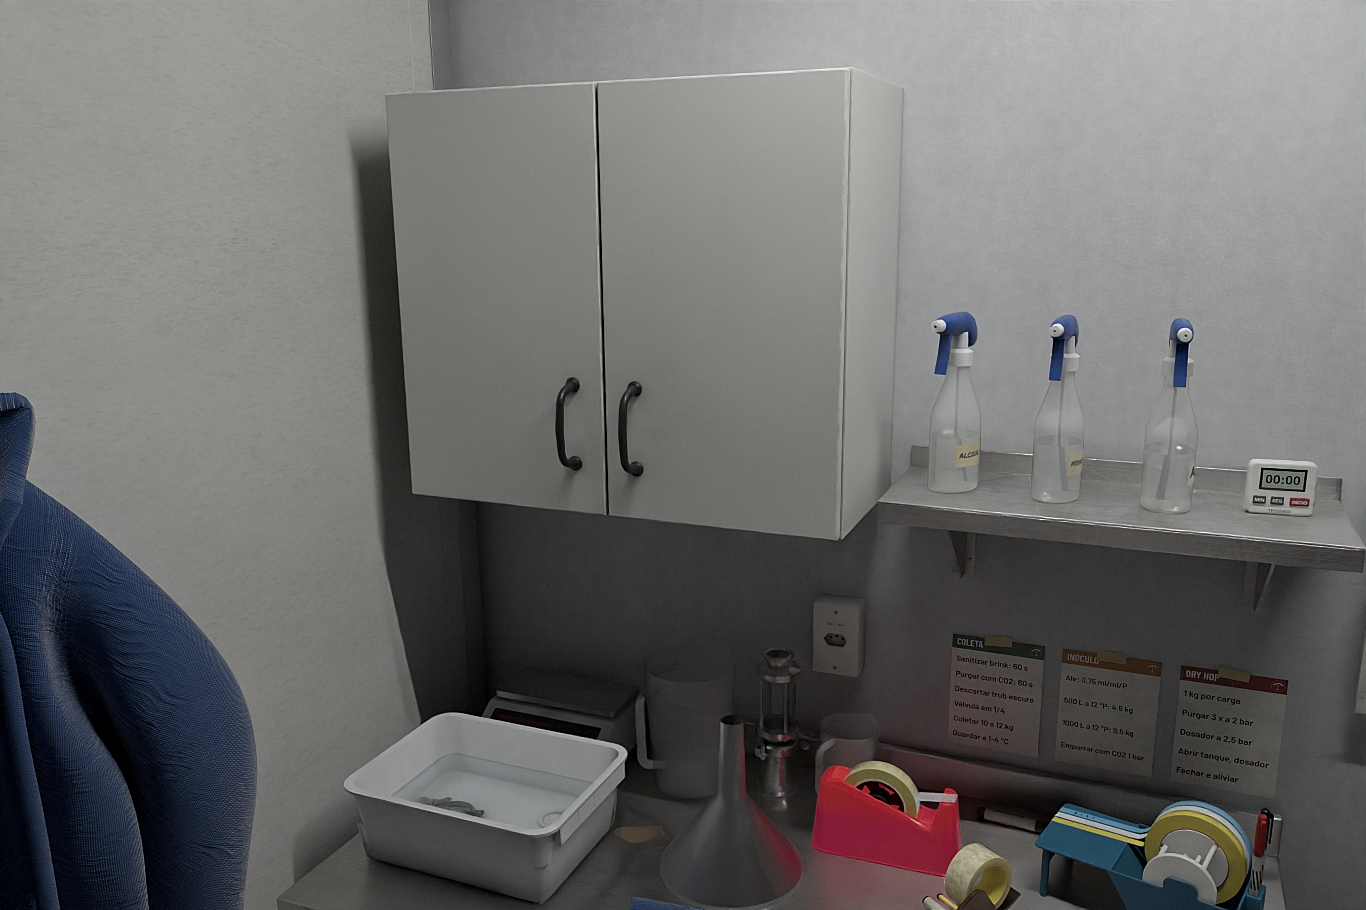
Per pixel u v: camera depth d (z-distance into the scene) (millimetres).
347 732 1695
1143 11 1417
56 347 1194
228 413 1425
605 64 1716
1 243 1128
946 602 1687
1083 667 1625
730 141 1354
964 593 1673
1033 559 1621
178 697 1153
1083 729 1645
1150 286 1482
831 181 1316
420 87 1735
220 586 1435
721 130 1355
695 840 1503
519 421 1559
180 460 1360
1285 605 1502
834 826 1570
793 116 1317
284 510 1532
